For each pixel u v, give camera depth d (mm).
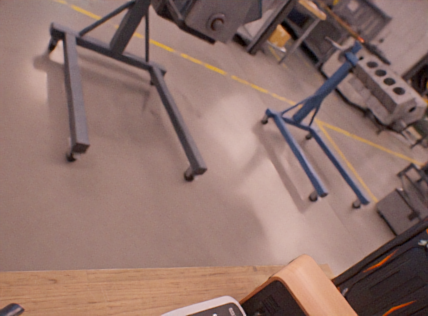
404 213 3488
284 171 3049
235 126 3079
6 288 315
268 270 543
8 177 1461
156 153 2158
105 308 355
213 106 3090
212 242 1919
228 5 1578
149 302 388
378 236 3298
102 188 1718
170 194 1981
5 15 2200
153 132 2289
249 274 512
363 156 4838
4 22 2146
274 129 3572
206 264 1784
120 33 2291
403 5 6690
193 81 3197
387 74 2883
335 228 2891
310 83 5947
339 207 3220
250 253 2044
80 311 339
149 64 2542
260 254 2092
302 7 4902
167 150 2246
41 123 1770
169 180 2058
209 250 1864
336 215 3069
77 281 356
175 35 3716
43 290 332
